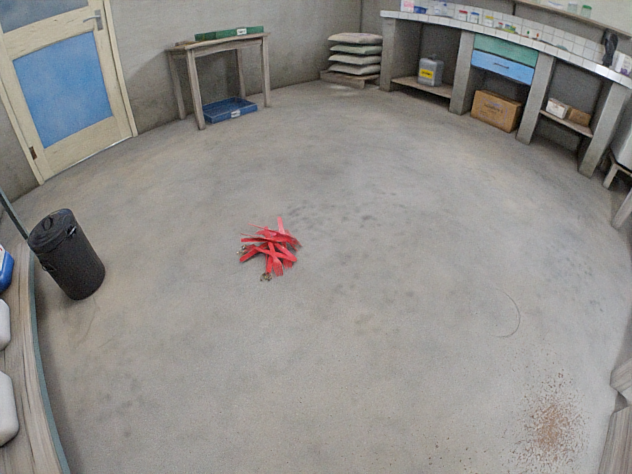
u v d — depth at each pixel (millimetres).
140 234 1060
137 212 1171
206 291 866
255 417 589
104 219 1138
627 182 1587
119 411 549
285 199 1224
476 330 753
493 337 729
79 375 599
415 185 1320
